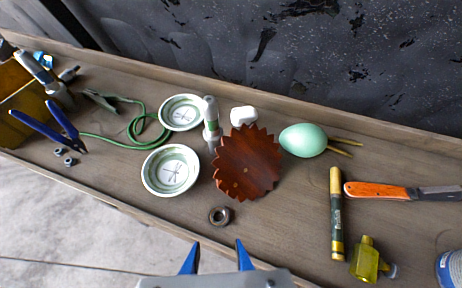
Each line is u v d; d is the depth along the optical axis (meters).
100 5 0.419
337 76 0.369
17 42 0.569
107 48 0.559
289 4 0.285
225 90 0.425
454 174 0.337
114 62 0.483
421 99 0.351
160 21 0.400
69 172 0.353
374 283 0.243
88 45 0.500
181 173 0.339
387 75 0.331
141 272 1.004
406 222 0.298
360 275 0.245
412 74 0.315
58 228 1.125
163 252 1.049
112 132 0.398
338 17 0.278
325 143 0.319
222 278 0.145
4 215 1.171
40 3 0.395
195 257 0.199
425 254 0.276
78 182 0.343
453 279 0.239
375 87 0.357
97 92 0.440
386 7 0.249
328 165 0.350
